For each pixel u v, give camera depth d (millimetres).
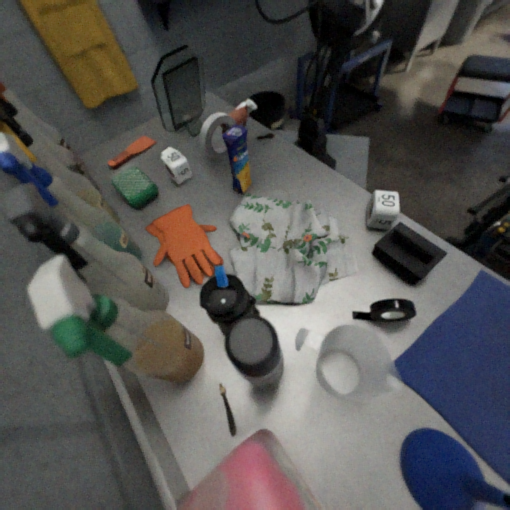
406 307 393
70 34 1213
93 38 1270
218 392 420
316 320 466
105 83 1415
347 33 618
